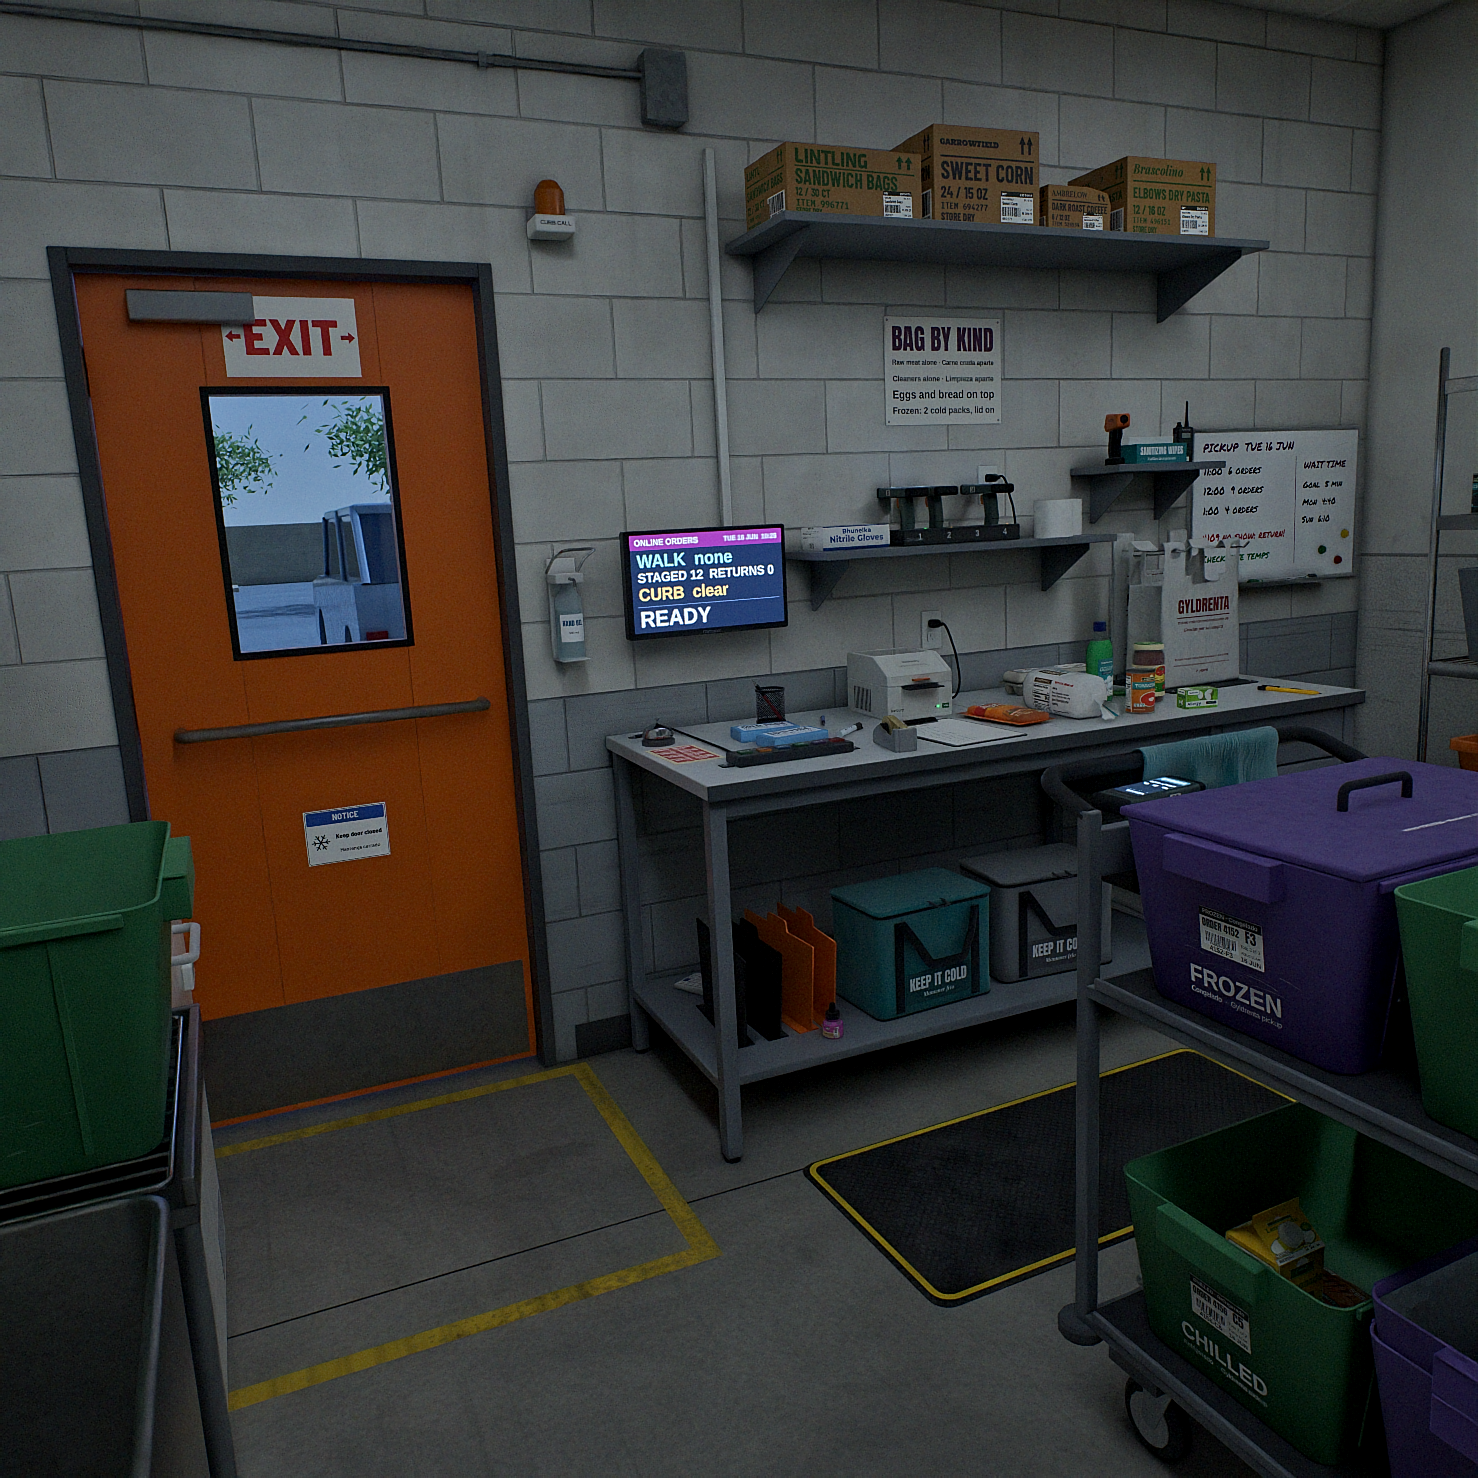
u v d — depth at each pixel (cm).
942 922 297.6
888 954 291.4
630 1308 221.0
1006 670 364.9
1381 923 135.2
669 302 304.4
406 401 287.1
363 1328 219.1
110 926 106.1
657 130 296.6
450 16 273.3
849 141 318.0
